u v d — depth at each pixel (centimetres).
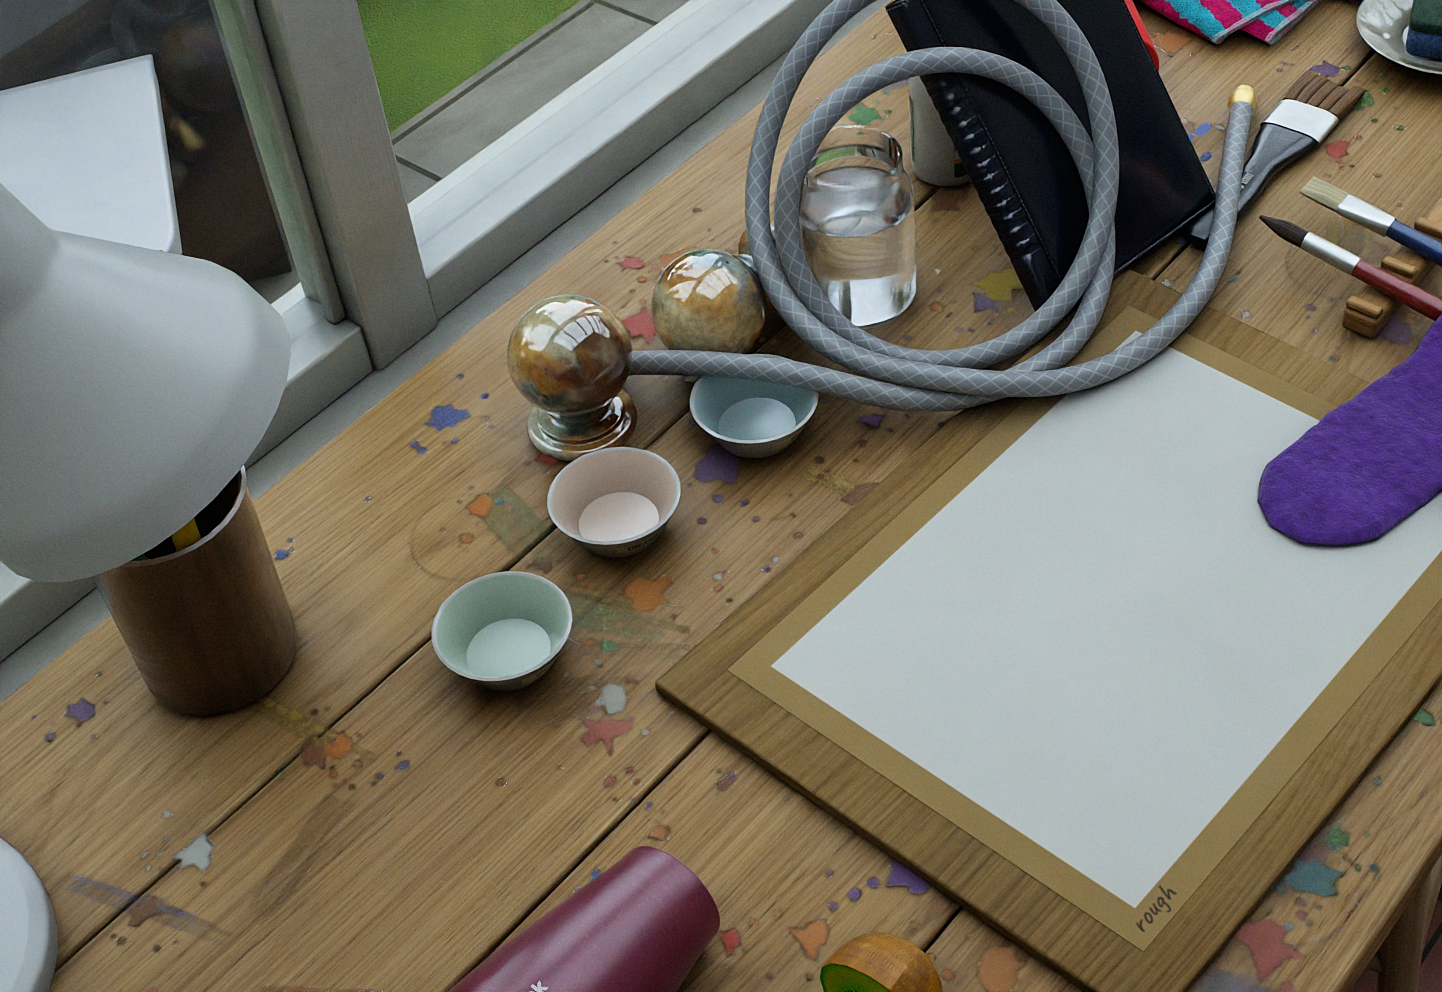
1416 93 134.1
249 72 117.6
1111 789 95.7
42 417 65.9
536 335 111.5
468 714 103.8
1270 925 90.7
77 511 66.6
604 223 139.9
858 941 86.6
